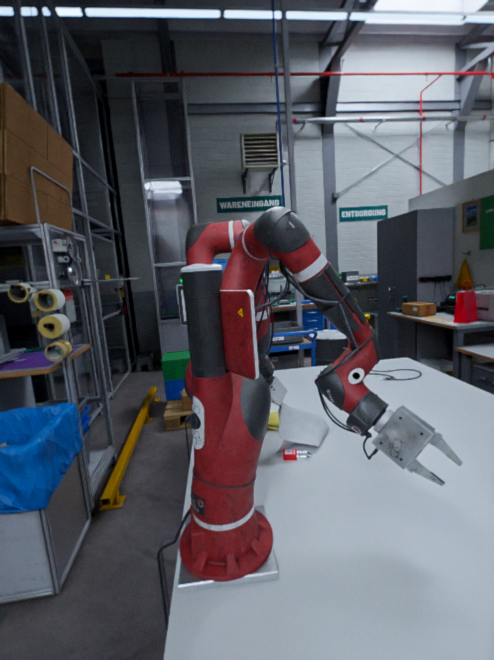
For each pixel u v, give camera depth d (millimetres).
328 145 5620
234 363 643
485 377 2437
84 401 2330
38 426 1893
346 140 5650
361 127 5651
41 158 1942
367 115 5636
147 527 1971
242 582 661
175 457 2718
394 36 5509
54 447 1645
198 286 629
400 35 5519
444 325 2735
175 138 5300
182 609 622
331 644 546
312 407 1479
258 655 538
